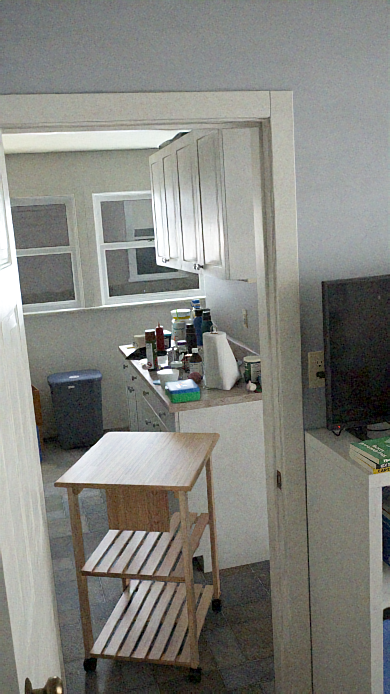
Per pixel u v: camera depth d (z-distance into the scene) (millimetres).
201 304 5779
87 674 2597
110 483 2374
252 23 1759
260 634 2776
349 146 1893
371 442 1740
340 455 1775
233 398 3170
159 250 4493
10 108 1624
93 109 1676
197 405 3127
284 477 2010
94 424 5278
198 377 3409
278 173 1834
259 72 1787
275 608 2220
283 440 1985
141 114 1709
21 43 1620
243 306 3941
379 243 1972
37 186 5248
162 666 2615
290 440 1990
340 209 1919
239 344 3959
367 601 1712
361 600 1746
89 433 5284
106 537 2758
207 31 1732
